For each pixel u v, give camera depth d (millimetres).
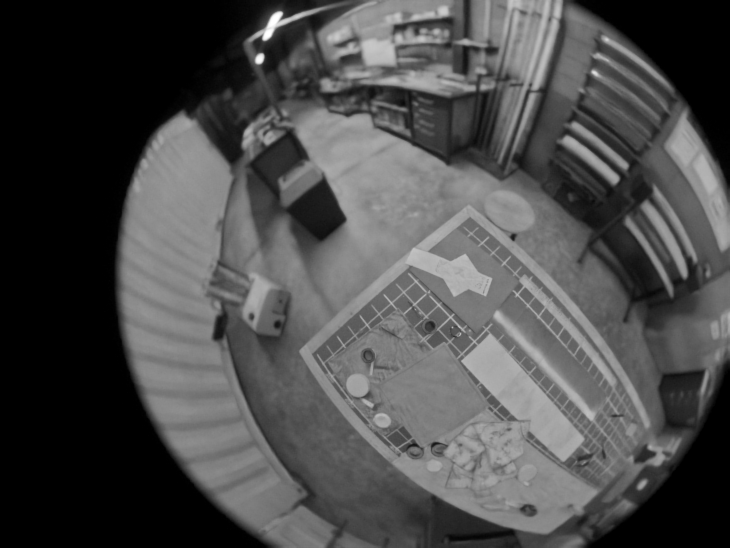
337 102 2657
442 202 1784
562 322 516
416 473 378
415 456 393
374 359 502
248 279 1283
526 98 905
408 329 536
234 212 2079
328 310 1476
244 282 1230
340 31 1039
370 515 753
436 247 613
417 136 1926
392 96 1824
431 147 1908
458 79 1201
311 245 1697
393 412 455
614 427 341
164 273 546
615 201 1173
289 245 1720
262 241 1778
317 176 1219
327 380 488
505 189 1831
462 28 665
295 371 1299
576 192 1500
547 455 363
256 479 445
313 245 1696
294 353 1353
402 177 1930
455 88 1150
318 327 1430
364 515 745
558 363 474
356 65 1949
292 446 1026
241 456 524
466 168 1950
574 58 421
